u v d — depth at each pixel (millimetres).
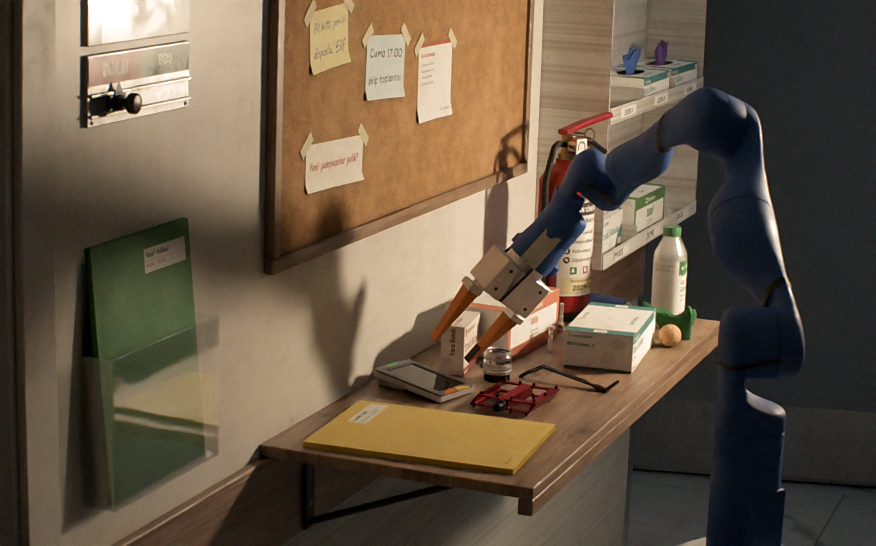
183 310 2392
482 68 3344
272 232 2618
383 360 3085
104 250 2213
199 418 2436
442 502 3418
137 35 2233
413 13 3019
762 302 2429
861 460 5554
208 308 2494
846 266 5447
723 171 5453
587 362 3154
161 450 2346
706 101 2620
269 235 2620
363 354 3004
